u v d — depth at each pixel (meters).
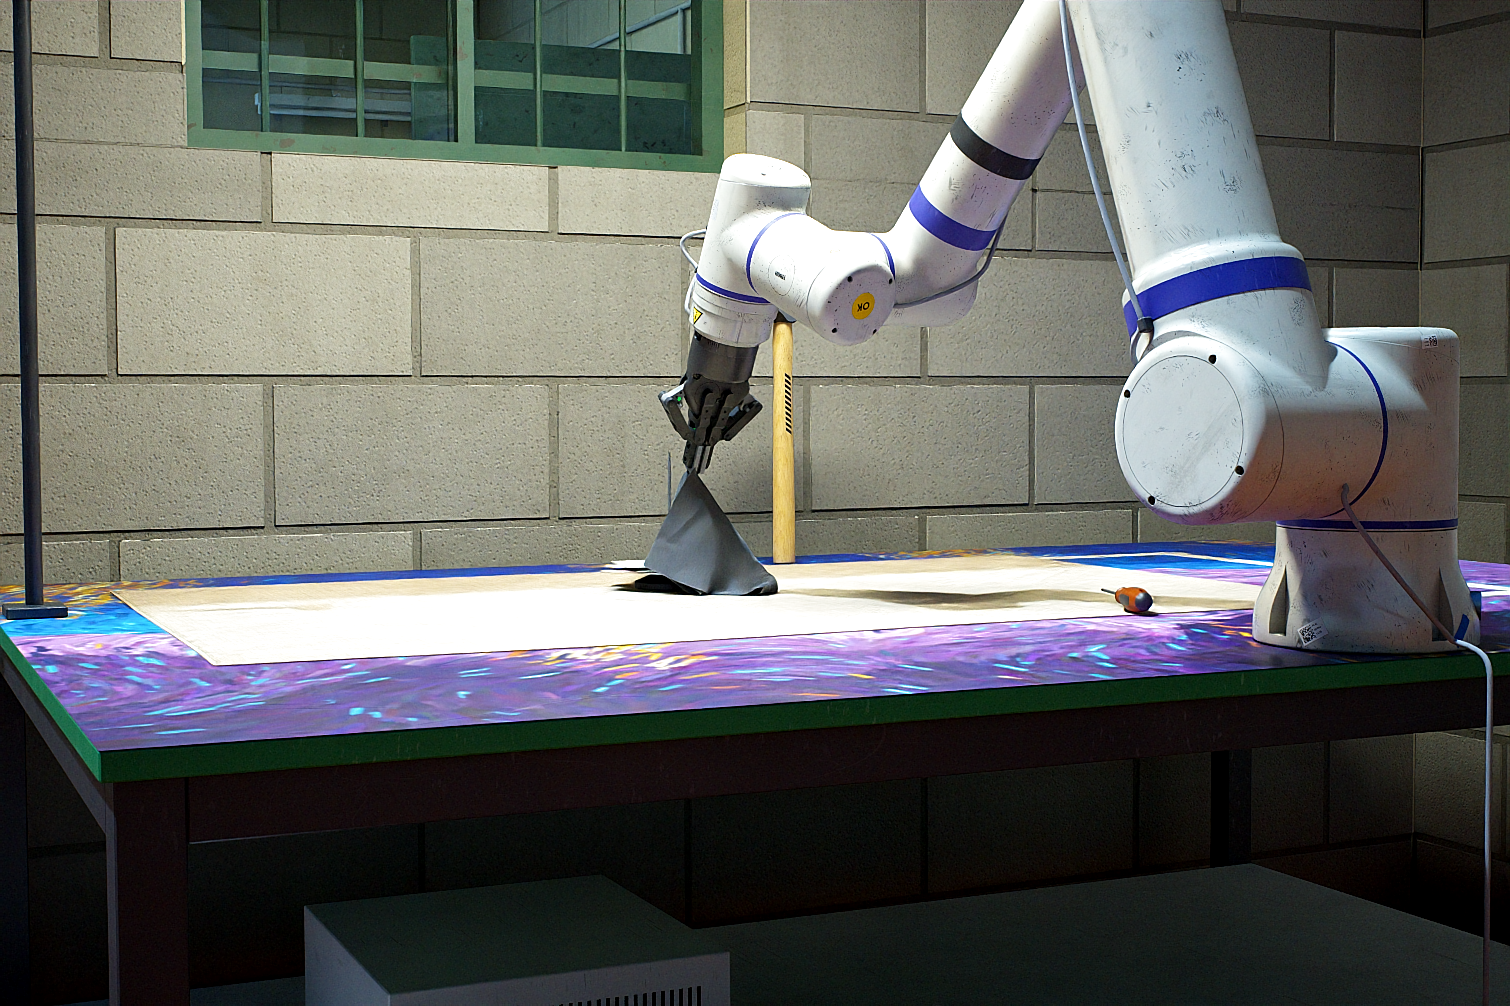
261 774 1.349
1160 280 1.709
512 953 2.113
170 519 2.637
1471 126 3.428
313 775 1.364
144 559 2.625
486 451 2.818
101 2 2.575
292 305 2.693
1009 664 1.708
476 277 2.802
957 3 3.113
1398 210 3.511
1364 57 3.464
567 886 2.406
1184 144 1.721
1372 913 2.909
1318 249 3.438
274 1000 2.503
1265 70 3.374
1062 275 3.218
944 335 3.129
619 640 1.879
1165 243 1.722
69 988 2.608
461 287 2.793
